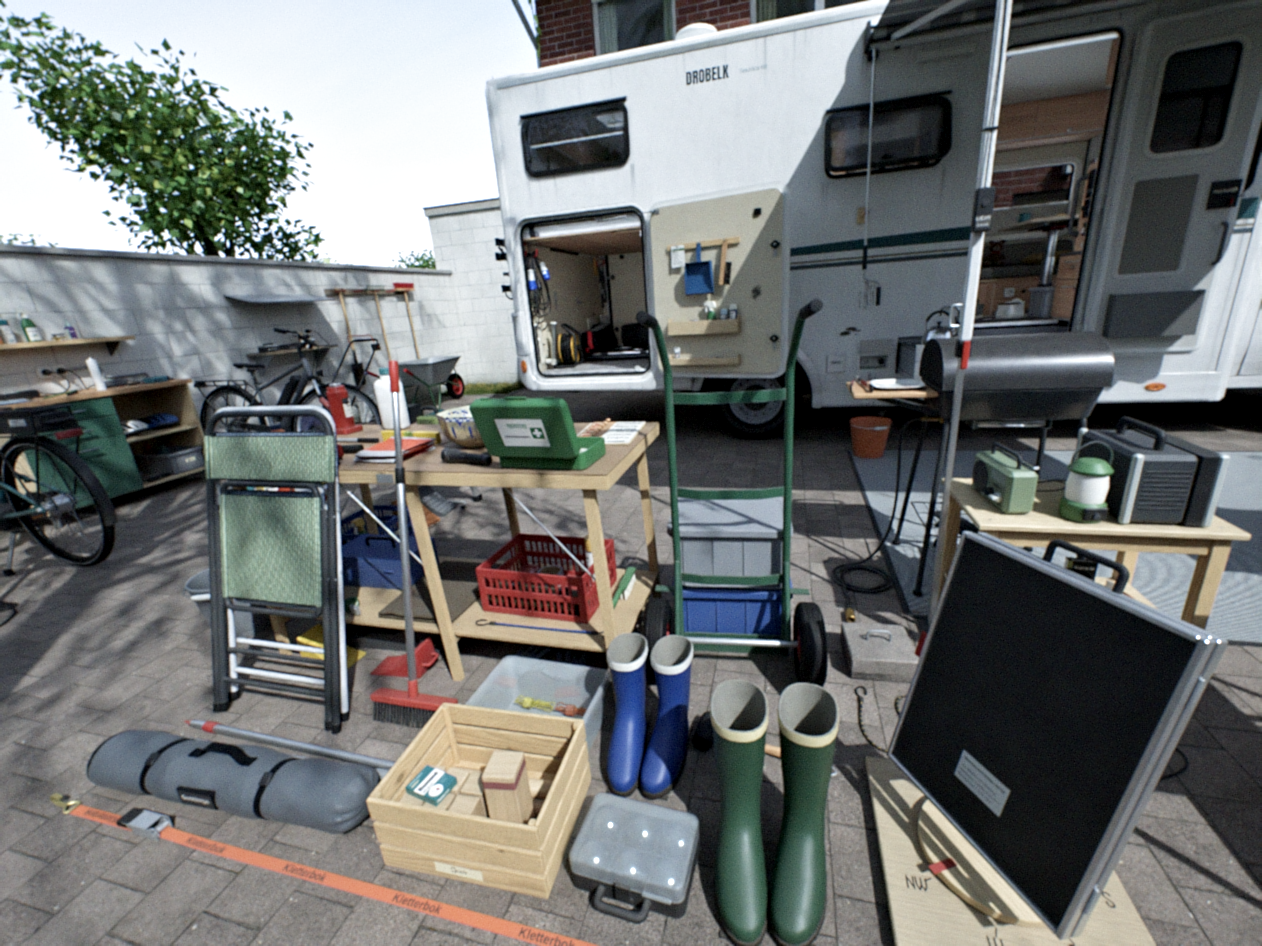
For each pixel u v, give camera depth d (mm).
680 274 3966
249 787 1311
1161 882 1073
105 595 2599
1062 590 922
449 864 1157
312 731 1633
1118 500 1486
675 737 1382
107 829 1356
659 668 1357
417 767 1312
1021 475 1536
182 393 4324
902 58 3347
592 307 6253
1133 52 3069
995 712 1013
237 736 1613
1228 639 1739
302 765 1343
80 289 4030
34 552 3203
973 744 1049
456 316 8590
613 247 5516
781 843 1103
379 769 1440
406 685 1808
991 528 1534
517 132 4084
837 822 1240
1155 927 1001
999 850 984
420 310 7749
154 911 1155
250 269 5297
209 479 1705
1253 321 3406
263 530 1655
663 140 3841
